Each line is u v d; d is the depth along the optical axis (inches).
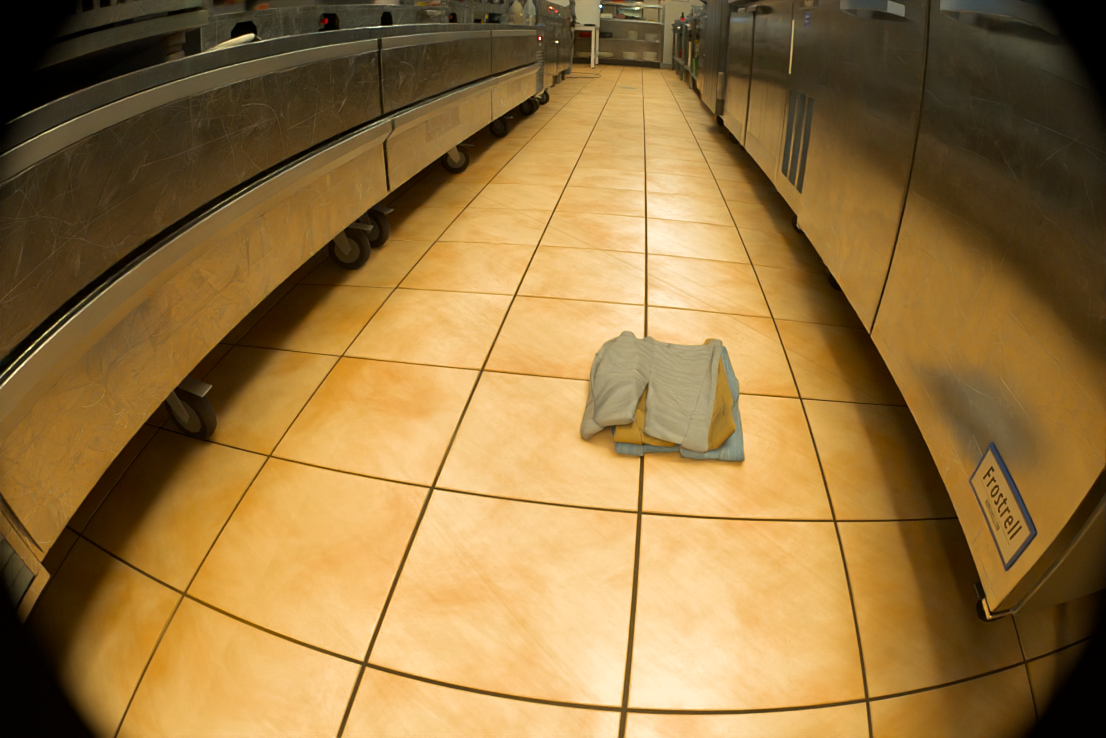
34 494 14.60
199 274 27.40
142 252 22.48
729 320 47.68
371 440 34.22
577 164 91.80
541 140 109.05
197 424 31.61
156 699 16.66
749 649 22.22
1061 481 13.15
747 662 21.63
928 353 25.87
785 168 62.43
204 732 16.11
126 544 24.29
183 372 26.71
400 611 23.98
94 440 19.23
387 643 22.36
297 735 17.41
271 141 32.37
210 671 19.07
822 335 45.97
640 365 38.99
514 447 34.16
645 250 60.44
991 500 17.79
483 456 33.42
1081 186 12.05
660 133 120.49
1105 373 11.20
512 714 19.77
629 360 39.66
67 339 16.48
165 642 19.66
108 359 20.29
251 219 31.78
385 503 29.85
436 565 26.51
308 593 24.18
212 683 18.54
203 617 21.63
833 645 21.73
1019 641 18.85
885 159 31.28
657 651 22.53
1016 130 15.98
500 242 61.38
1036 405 15.57
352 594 24.50
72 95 14.85
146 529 25.64
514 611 24.42
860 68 33.63
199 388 30.30
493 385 39.41
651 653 22.46
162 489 28.63
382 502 29.90
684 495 30.85
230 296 30.85
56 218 15.41
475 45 73.55
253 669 19.82
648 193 78.37
